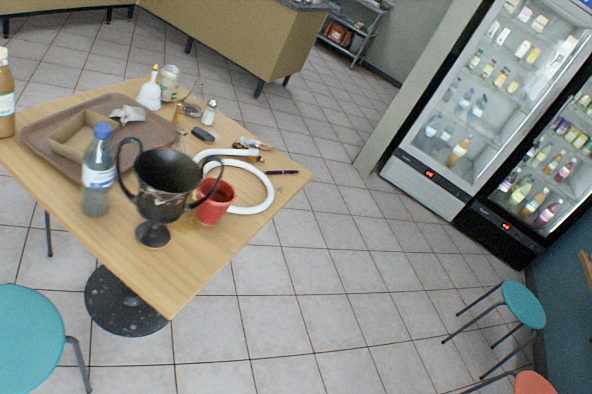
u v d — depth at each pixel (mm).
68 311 1253
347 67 5128
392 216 2659
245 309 1594
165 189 753
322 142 3071
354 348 1667
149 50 3079
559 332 2033
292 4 2602
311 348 1577
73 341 828
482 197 2666
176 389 1221
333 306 1808
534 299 1771
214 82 3101
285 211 2210
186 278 735
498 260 2834
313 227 2204
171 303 679
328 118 3494
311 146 2942
